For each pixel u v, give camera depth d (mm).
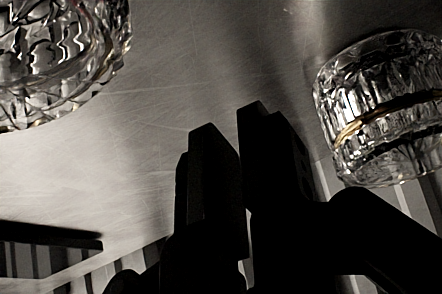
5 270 725
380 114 394
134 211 667
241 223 155
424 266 98
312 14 376
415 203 585
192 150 157
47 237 664
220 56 400
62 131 447
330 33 403
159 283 131
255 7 356
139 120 460
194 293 123
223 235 143
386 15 396
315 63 439
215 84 435
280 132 148
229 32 375
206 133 159
